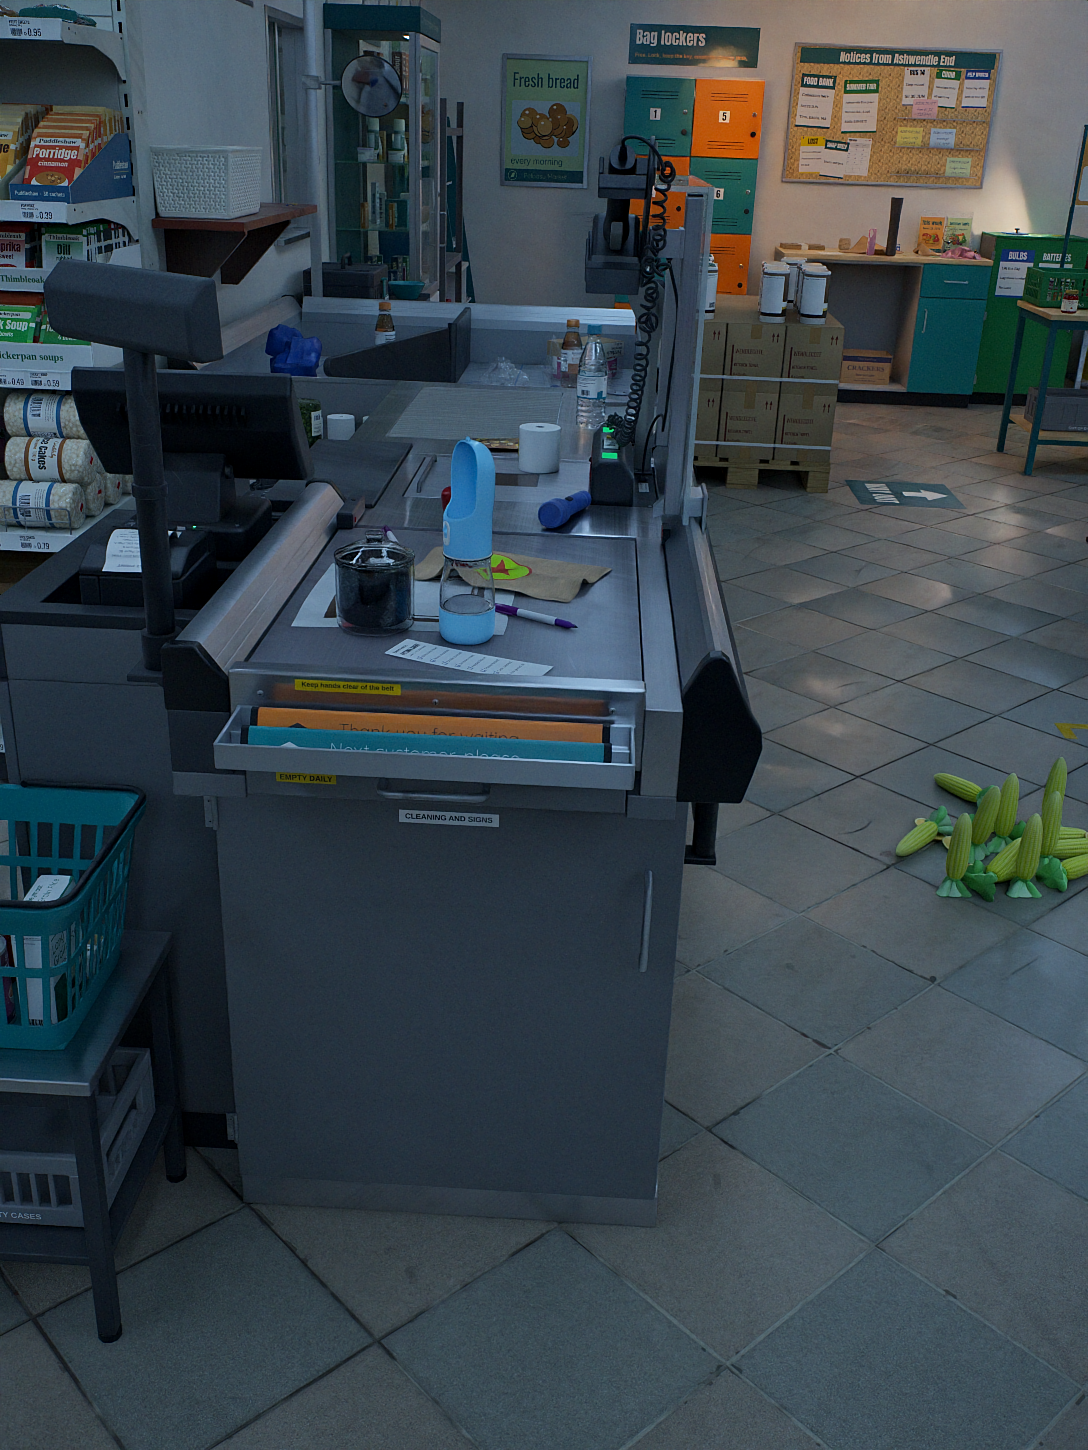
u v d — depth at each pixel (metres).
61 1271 1.942
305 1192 2.062
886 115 8.357
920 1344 1.875
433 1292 1.930
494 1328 1.876
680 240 1.913
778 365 6.173
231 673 1.553
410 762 1.459
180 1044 2.105
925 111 8.332
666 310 2.472
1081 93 8.276
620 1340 1.864
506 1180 2.015
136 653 1.852
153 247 3.420
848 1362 1.843
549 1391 1.785
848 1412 1.771
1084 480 6.819
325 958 1.877
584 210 8.670
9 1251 1.782
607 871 1.802
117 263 3.168
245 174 3.549
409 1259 1.984
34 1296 1.899
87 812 1.865
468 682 1.545
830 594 4.970
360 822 1.791
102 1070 1.701
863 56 8.236
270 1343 1.840
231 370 3.831
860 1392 1.800
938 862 3.137
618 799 1.586
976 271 8.211
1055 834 3.075
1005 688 4.161
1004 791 3.144
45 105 3.187
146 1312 1.880
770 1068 2.421
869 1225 2.078
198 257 3.606
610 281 1.926
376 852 1.808
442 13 8.268
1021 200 8.527
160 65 3.495
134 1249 1.984
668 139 8.049
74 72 3.196
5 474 3.490
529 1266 1.980
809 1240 2.045
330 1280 1.943
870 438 7.605
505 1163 2.002
